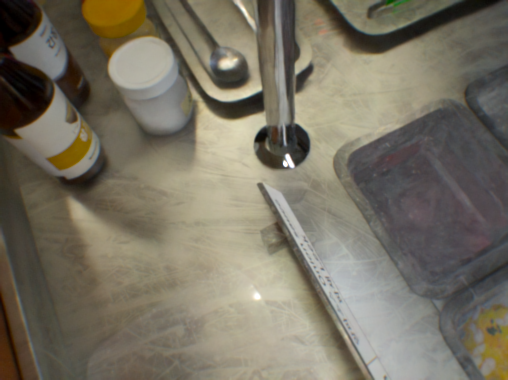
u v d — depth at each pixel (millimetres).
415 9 524
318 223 419
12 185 437
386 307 382
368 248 405
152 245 420
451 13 520
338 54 503
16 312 340
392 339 370
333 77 490
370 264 399
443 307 376
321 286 346
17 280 356
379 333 373
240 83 493
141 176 452
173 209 434
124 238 424
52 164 405
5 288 349
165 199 439
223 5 546
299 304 388
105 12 438
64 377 353
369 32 489
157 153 462
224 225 424
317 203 427
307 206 427
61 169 416
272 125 398
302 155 445
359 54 501
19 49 393
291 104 373
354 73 490
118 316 393
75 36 542
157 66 404
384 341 370
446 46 499
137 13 436
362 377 359
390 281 391
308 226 418
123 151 466
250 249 412
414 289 384
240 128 469
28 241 412
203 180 446
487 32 504
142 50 413
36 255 414
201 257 412
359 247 406
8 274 354
